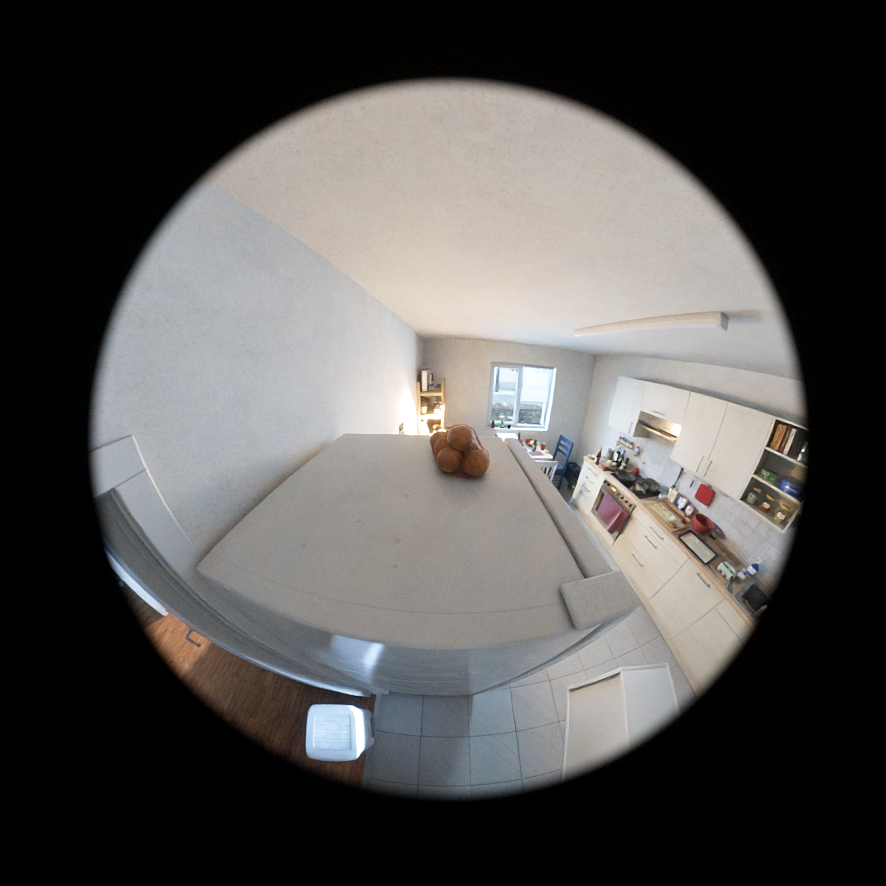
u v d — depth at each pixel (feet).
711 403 3.041
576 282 1.930
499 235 1.283
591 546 0.821
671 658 2.048
